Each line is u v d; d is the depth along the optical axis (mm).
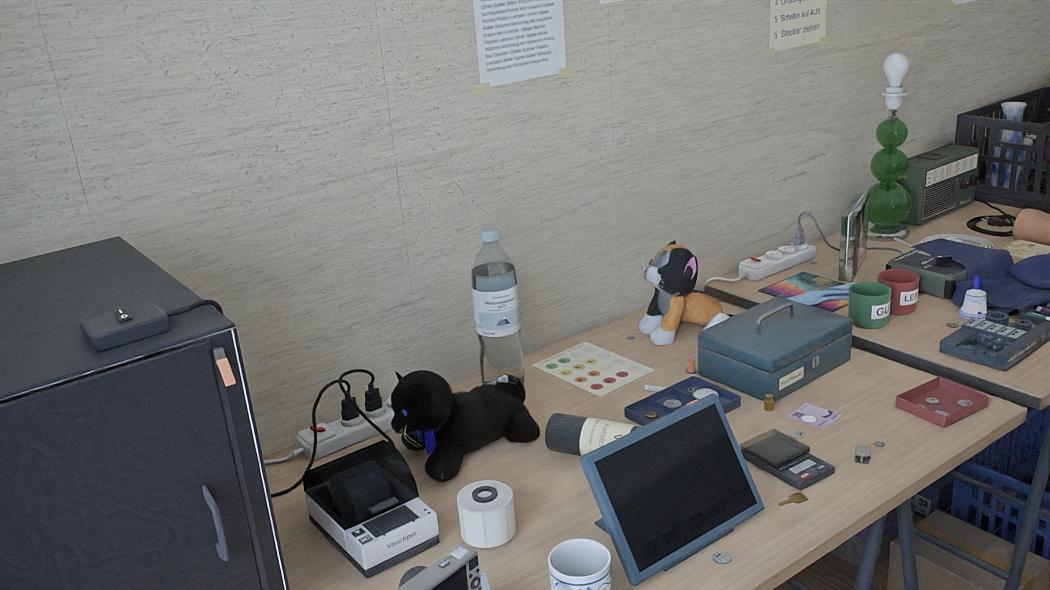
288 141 1619
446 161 1819
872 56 2532
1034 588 2160
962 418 1631
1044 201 2569
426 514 1389
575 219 2054
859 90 2537
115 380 986
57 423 963
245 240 1619
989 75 2906
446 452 1559
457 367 1966
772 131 2369
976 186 2710
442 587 1091
